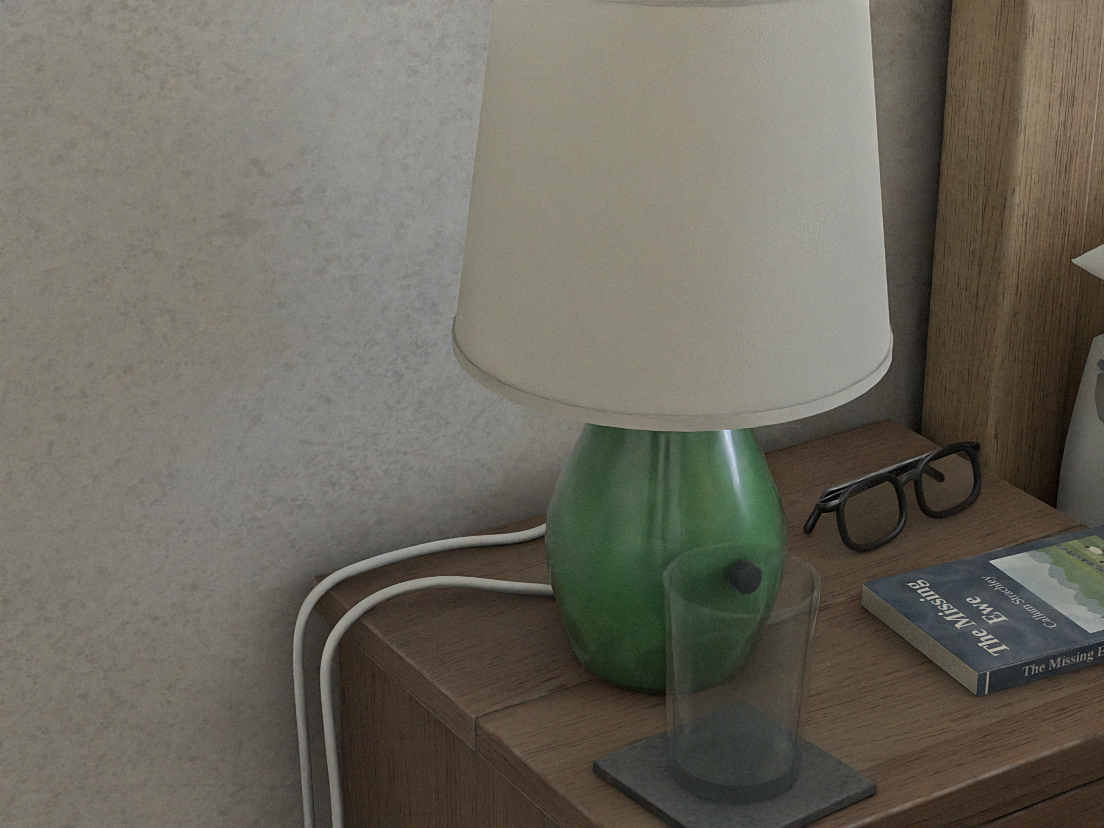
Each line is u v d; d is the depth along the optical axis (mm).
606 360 1140
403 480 1426
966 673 1280
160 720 1392
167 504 1344
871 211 1174
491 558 1413
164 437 1328
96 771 1380
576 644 1284
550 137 1126
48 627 1330
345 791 1456
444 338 1406
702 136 1103
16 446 1282
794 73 1109
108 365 1294
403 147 1346
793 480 1511
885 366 1206
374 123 1331
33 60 1212
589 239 1127
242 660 1408
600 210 1121
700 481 1227
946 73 1545
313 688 1443
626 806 1179
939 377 1587
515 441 1460
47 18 1209
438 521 1450
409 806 1382
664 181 1110
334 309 1359
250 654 1410
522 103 1136
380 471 1414
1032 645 1297
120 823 1402
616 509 1232
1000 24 1467
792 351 1147
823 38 1115
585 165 1119
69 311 1271
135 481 1328
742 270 1125
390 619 1346
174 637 1377
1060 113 1491
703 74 1095
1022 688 1283
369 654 1348
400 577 1391
